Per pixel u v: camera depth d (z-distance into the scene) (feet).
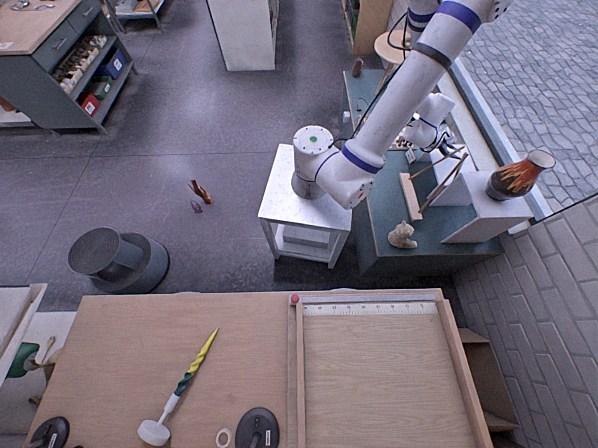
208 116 7.990
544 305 3.282
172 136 7.570
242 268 5.476
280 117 7.897
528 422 3.553
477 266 4.505
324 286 5.246
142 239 5.098
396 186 4.507
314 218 3.415
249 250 5.682
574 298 2.914
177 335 2.486
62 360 2.397
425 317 2.486
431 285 5.211
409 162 4.764
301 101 8.267
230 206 6.281
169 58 9.725
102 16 7.618
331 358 2.327
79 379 2.318
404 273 5.070
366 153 2.468
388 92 2.250
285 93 8.495
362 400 2.166
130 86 8.871
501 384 3.660
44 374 3.989
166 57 9.765
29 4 6.341
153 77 9.115
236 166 6.929
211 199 6.315
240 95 8.490
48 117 6.919
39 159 7.211
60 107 6.627
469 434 2.040
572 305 2.938
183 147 7.332
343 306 2.552
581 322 2.846
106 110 7.575
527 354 3.540
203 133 7.608
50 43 5.836
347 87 5.972
